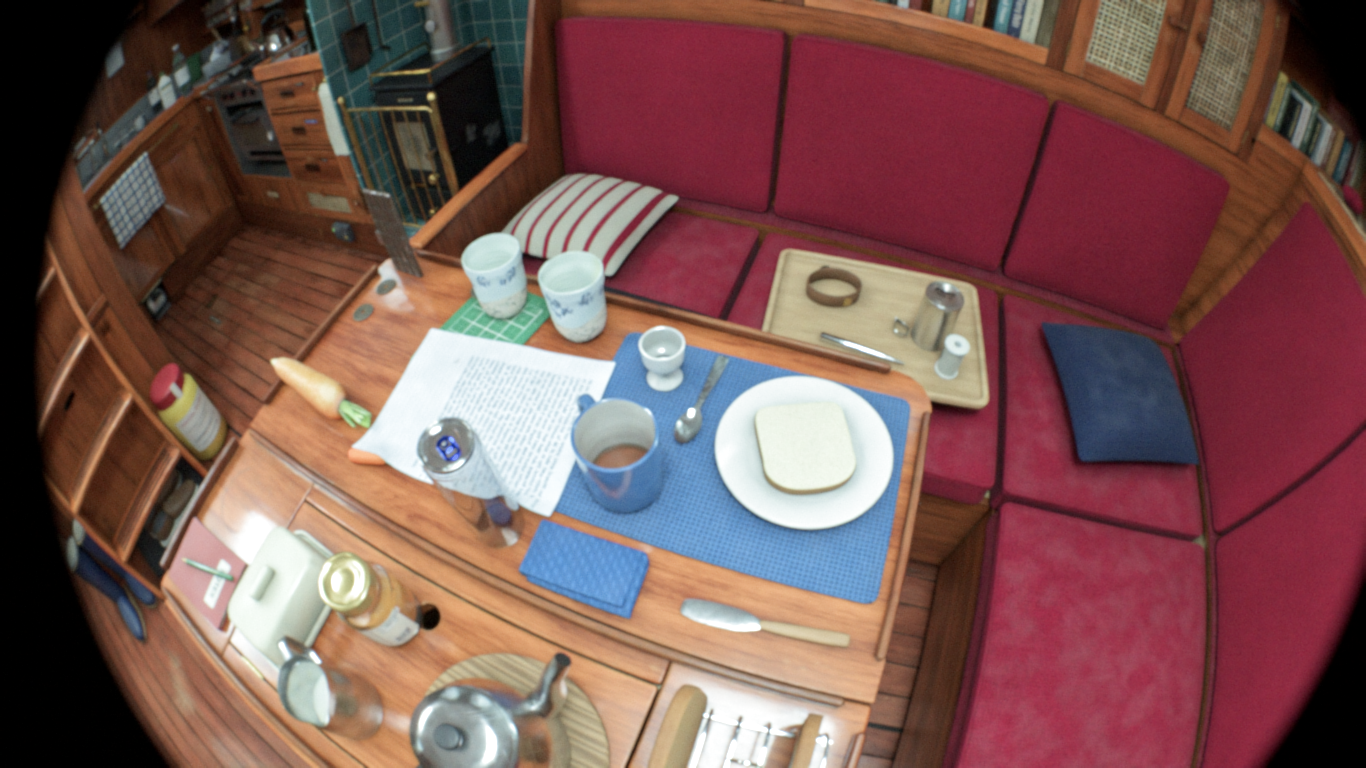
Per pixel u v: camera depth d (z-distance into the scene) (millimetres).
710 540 550
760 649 479
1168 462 915
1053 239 1144
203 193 1905
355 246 2024
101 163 1279
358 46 1028
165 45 1463
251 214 2173
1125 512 864
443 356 699
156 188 1537
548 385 675
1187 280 1051
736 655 475
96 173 1253
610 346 718
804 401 652
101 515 904
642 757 408
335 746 368
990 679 695
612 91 1265
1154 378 922
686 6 1127
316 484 557
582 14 1206
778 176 1307
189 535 478
